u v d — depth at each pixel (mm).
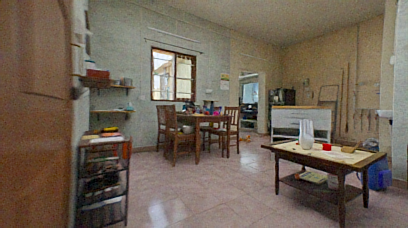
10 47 284
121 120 2986
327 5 3449
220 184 1866
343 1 3340
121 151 2990
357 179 2142
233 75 4451
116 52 2935
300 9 3561
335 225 1286
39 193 449
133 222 1259
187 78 3760
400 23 1965
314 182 1614
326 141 2493
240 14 3721
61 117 667
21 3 329
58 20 644
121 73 2978
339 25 4250
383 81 2988
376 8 3594
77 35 1054
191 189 1744
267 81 5243
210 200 1547
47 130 488
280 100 4842
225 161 2662
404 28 1940
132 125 3085
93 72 1193
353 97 4153
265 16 3801
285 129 3161
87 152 1588
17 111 307
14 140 298
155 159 2717
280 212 1406
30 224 399
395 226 1315
